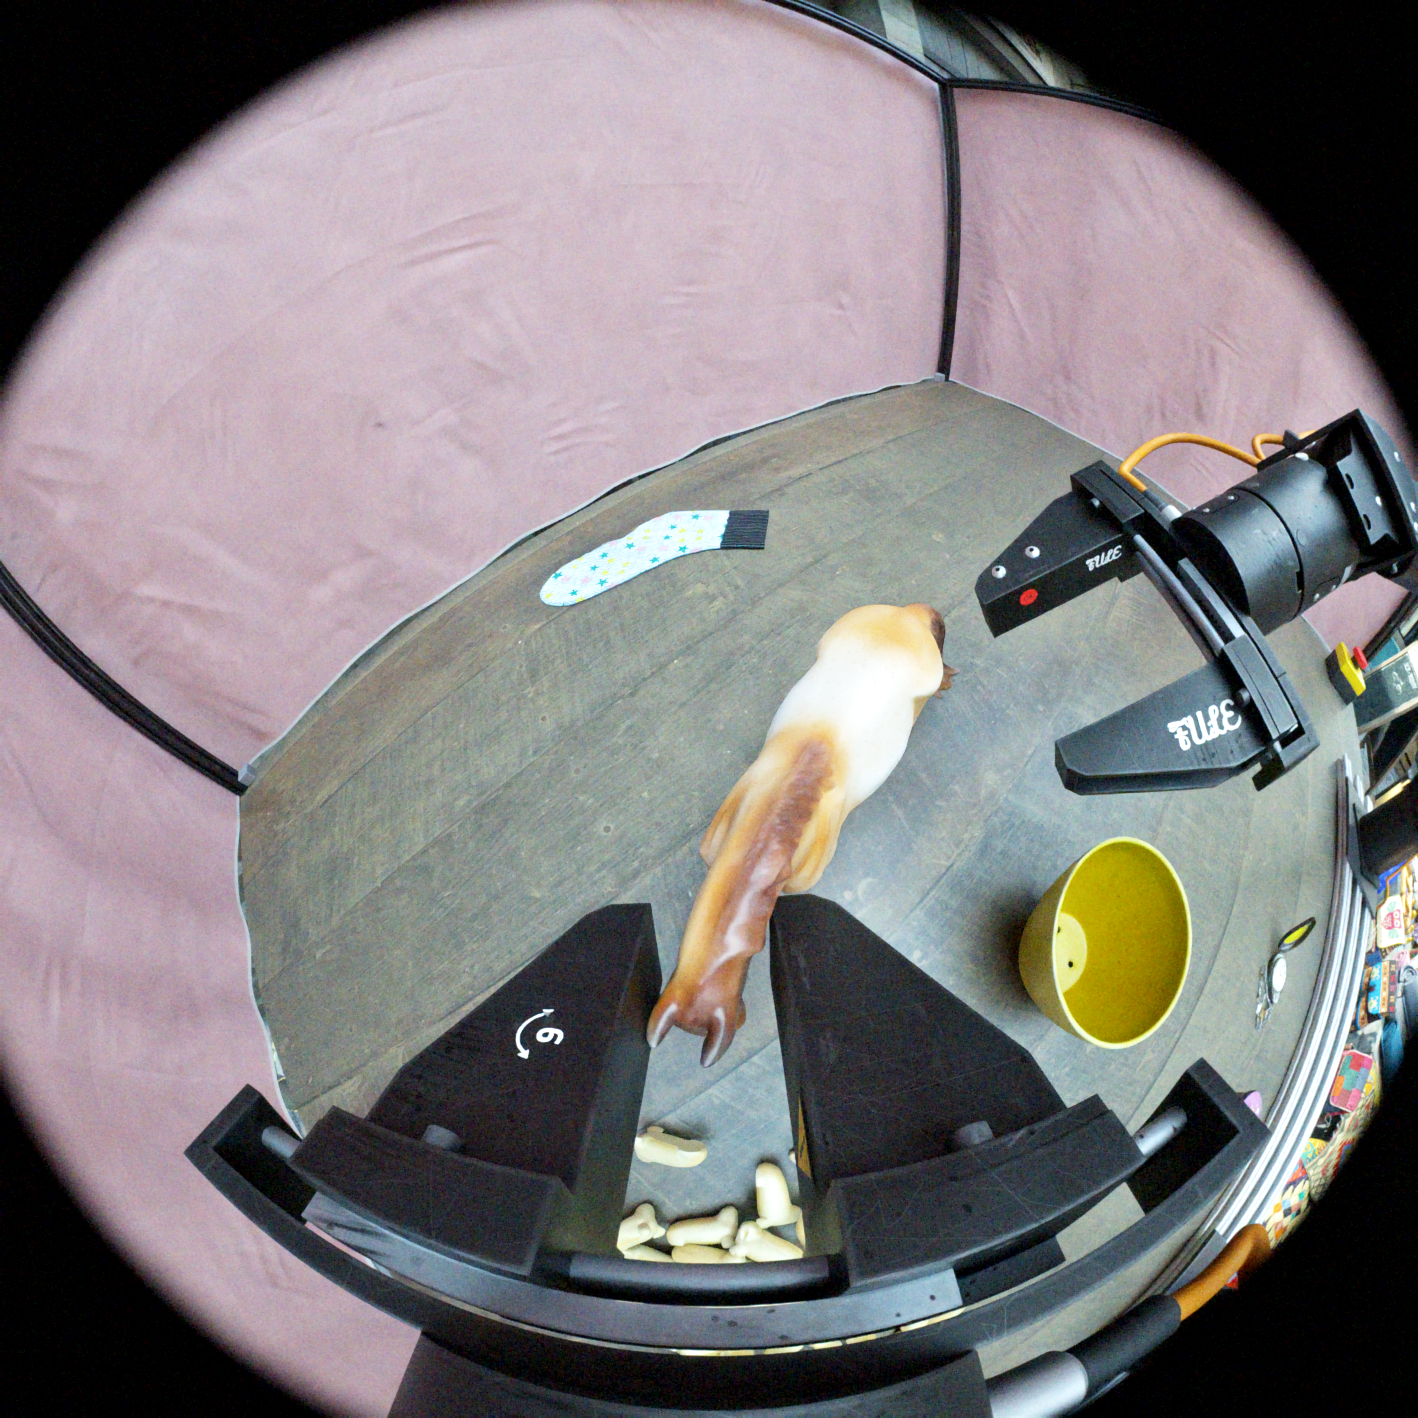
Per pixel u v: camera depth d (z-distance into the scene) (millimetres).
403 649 391
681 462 489
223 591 239
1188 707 77
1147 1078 111
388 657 390
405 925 244
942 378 615
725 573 362
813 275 364
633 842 255
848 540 365
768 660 307
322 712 372
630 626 345
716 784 266
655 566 378
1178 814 188
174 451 129
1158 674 244
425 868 264
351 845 282
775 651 310
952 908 205
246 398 156
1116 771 92
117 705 170
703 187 216
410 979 224
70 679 108
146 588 166
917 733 261
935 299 479
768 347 432
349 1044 199
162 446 116
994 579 142
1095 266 202
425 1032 205
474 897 249
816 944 78
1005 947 186
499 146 102
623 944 83
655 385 398
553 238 214
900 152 192
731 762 272
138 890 140
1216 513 63
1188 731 76
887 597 323
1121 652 262
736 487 437
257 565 258
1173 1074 103
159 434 106
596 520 442
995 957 185
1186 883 164
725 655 315
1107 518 109
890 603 319
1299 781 145
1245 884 140
